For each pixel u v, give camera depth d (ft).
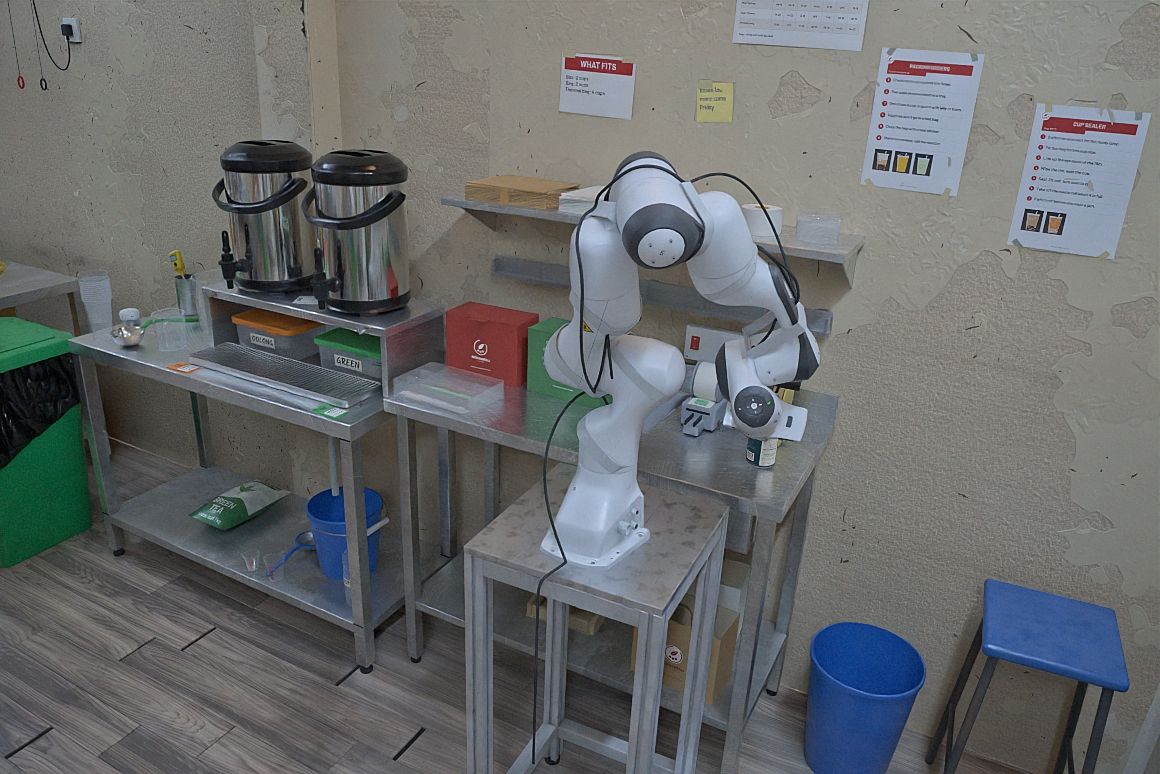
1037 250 5.889
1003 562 6.696
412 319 7.585
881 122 6.111
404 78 7.943
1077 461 6.192
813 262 6.674
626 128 7.062
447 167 8.037
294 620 8.673
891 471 6.908
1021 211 5.857
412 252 8.559
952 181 6.007
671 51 6.680
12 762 6.758
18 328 9.403
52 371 9.107
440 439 8.405
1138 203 5.507
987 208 5.959
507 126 7.588
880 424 6.830
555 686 6.720
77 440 9.611
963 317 6.272
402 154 8.239
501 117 7.588
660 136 6.945
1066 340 5.983
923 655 7.279
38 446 9.194
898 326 6.521
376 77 8.090
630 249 3.995
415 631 7.987
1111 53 5.323
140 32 9.431
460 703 7.684
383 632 8.565
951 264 6.192
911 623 7.240
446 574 8.295
